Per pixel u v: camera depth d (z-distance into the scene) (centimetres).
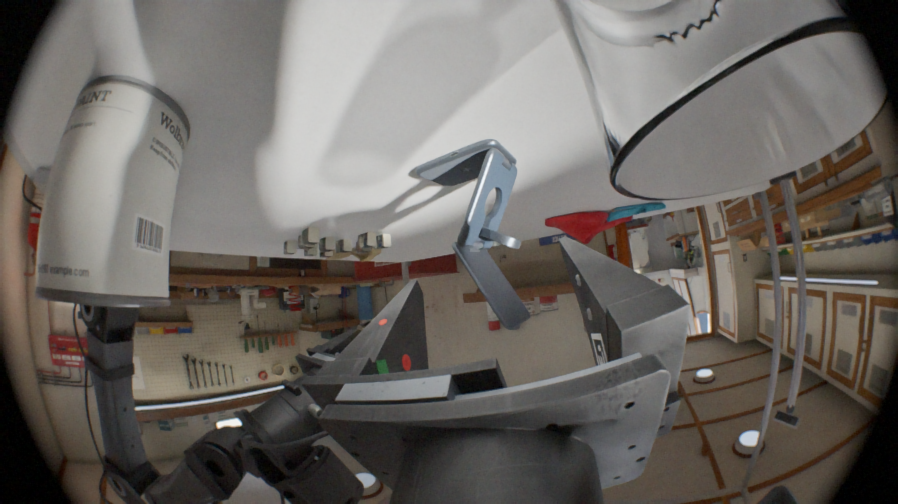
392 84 14.3
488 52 12.4
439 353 166.7
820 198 42.6
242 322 144.4
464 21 10.2
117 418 10.2
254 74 10.6
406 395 6.9
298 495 15.5
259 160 19.6
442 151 23.6
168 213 10.9
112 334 15.1
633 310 7.1
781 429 40.8
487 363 7.2
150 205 8.9
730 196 46.7
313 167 23.0
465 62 13.1
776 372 32.6
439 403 6.3
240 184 22.9
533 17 9.9
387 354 11.3
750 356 124.2
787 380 67.5
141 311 85.9
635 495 63.7
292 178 24.3
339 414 6.8
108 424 8.5
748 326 143.6
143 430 61.6
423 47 11.7
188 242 40.2
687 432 88.7
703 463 60.3
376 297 201.9
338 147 20.4
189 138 13.5
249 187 24.1
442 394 6.6
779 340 34.2
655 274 353.7
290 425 17.7
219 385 117.1
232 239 43.6
